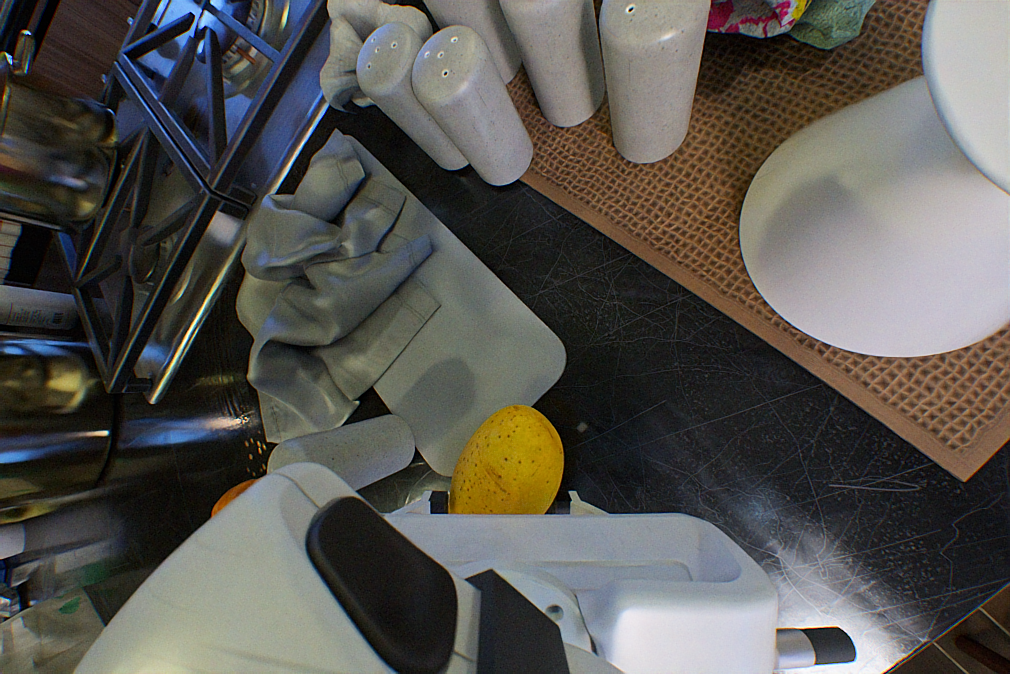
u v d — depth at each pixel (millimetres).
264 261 304
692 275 208
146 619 51
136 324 382
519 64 259
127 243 501
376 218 297
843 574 172
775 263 175
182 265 368
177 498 408
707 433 202
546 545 143
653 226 219
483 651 52
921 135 105
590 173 237
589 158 238
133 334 383
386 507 287
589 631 100
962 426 155
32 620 435
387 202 299
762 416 192
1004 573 146
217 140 349
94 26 1151
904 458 166
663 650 98
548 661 58
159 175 477
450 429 264
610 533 150
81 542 510
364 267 291
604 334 229
